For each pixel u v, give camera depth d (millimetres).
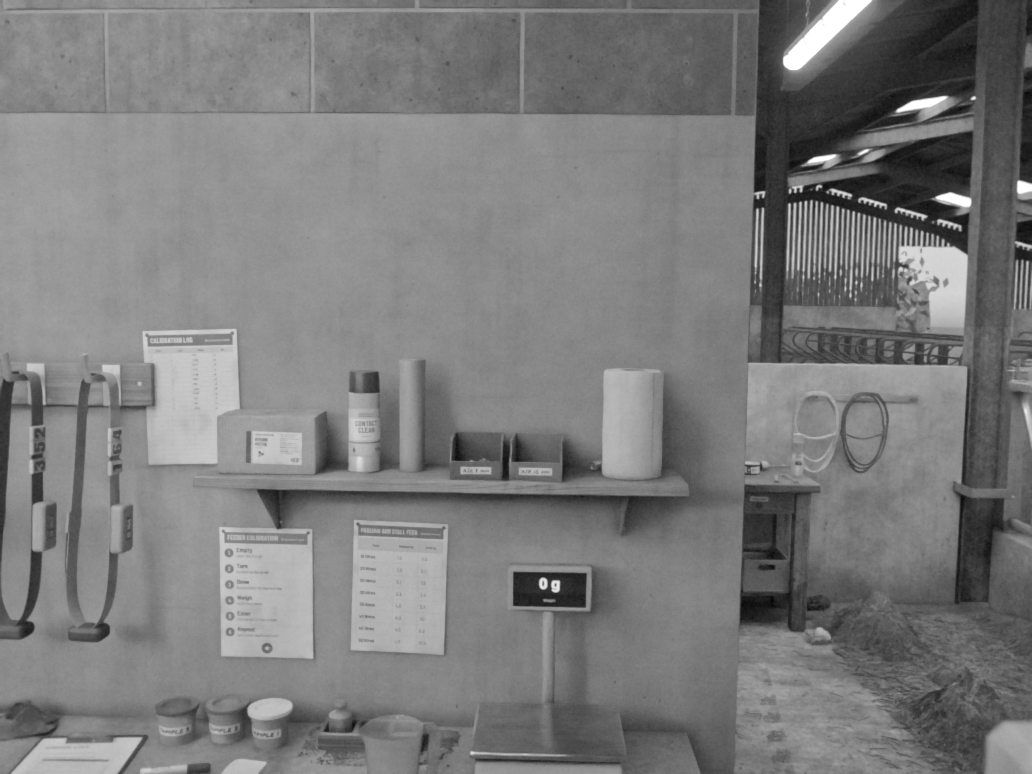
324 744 1959
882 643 4892
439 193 1984
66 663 2098
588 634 2054
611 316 1995
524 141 1970
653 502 2025
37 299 2030
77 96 1989
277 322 2018
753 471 5387
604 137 1964
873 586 5763
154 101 1985
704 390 2002
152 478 2056
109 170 2002
